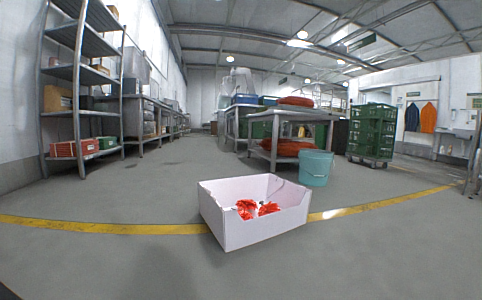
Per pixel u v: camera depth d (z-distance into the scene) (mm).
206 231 709
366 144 2108
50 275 333
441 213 751
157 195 1046
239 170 1764
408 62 7102
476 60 1980
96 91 1888
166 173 1549
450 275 333
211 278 462
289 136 2522
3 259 299
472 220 601
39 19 776
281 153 1722
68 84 1376
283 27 6623
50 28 856
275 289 426
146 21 3317
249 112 3929
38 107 980
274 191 978
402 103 4366
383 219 774
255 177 992
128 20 2451
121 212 790
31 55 824
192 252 571
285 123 15641
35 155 1027
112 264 453
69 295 299
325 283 433
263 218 633
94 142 1422
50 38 972
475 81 2143
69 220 635
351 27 5635
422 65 3495
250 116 2174
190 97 13499
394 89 4580
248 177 969
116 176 1368
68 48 1249
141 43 3297
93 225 640
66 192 927
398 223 718
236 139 2905
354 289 394
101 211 769
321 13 5172
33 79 909
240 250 598
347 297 372
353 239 636
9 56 624
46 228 534
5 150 723
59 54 1146
